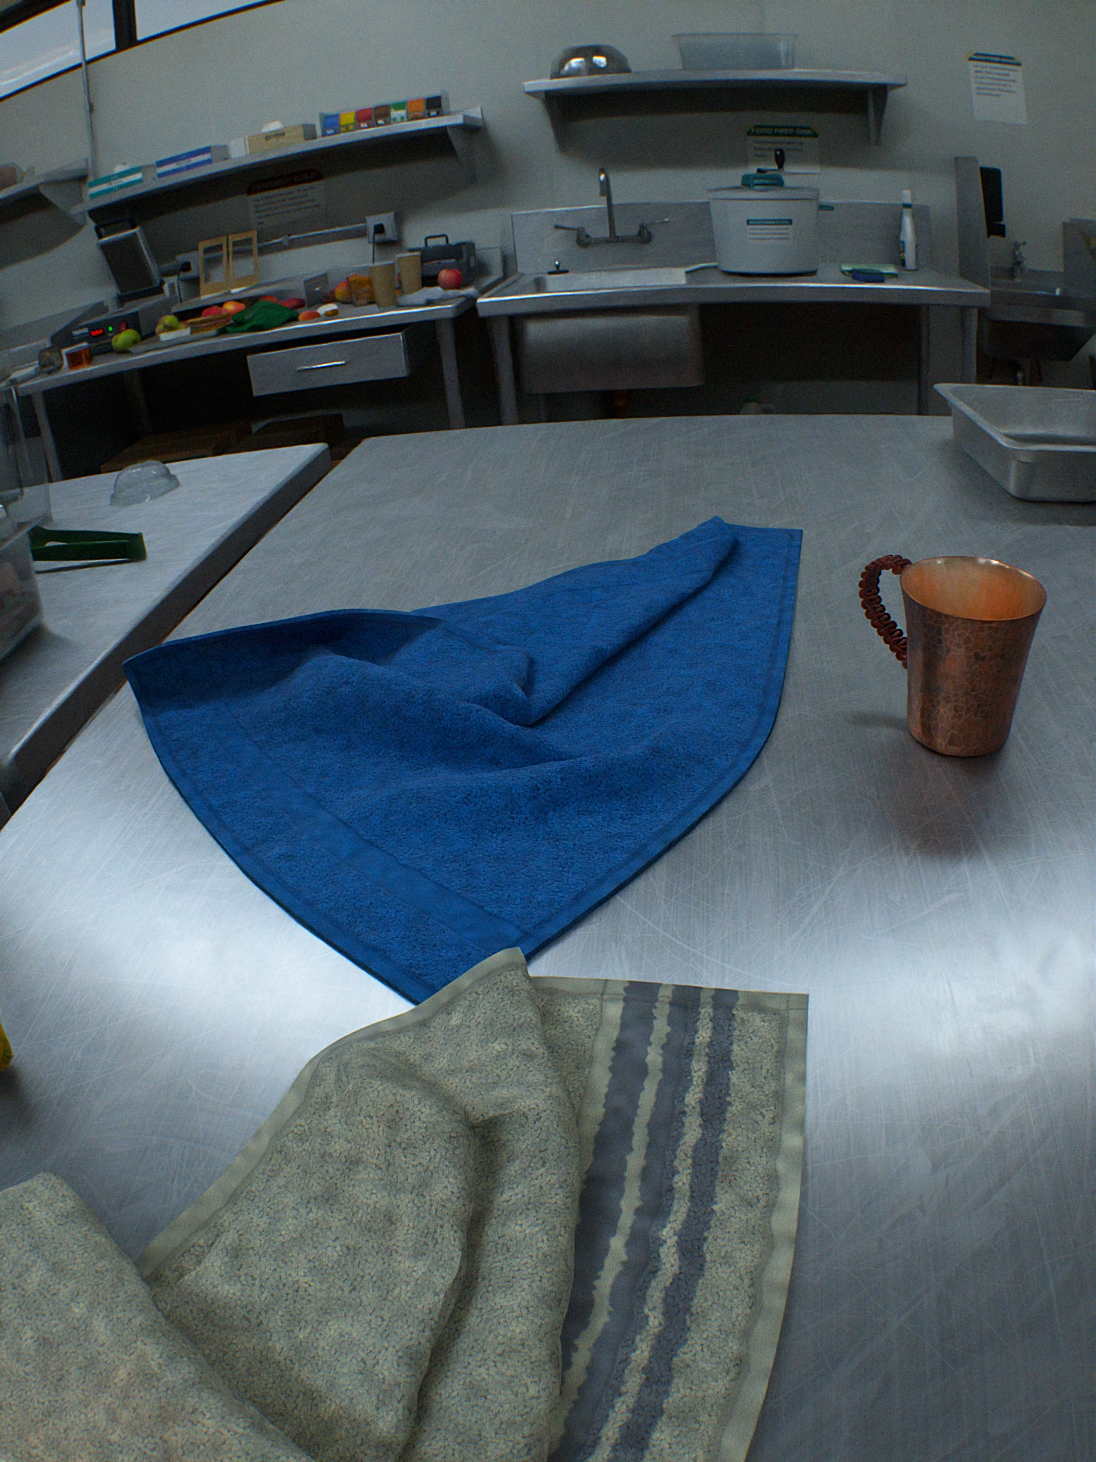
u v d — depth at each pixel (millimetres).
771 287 2351
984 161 2660
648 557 761
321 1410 224
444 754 560
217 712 636
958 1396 220
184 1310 250
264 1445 187
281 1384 234
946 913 416
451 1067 356
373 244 2941
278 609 784
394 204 3015
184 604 890
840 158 2750
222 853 508
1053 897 413
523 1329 249
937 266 2892
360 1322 251
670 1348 253
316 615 658
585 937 433
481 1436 215
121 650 780
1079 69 2389
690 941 423
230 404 3466
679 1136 329
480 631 673
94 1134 342
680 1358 249
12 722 664
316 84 2789
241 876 489
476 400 3369
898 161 2720
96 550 946
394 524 931
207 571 935
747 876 457
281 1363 241
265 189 3007
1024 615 508
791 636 659
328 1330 251
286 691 621
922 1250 274
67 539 1003
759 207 2409
